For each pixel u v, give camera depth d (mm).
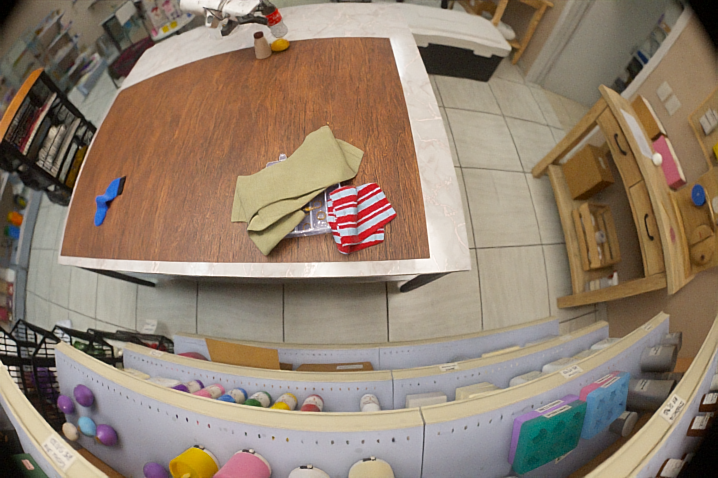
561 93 1767
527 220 1376
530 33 1452
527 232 1353
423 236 598
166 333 1161
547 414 299
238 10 553
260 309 1225
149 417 321
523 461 258
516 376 663
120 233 595
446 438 333
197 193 631
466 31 1333
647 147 578
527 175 1473
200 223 605
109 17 1285
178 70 818
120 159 680
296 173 604
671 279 406
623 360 343
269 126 693
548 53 1421
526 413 336
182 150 676
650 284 538
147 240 589
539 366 667
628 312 902
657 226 513
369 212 605
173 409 335
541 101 1728
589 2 742
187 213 613
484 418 341
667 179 524
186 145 682
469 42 1347
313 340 1185
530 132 1595
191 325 1184
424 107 722
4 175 775
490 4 1635
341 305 1238
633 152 595
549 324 1055
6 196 918
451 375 677
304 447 330
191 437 319
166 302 1215
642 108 591
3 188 772
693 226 381
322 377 693
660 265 489
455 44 1384
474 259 1306
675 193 516
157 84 800
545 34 1330
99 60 1913
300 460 321
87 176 666
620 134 668
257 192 572
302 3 1944
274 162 656
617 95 670
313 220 608
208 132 694
